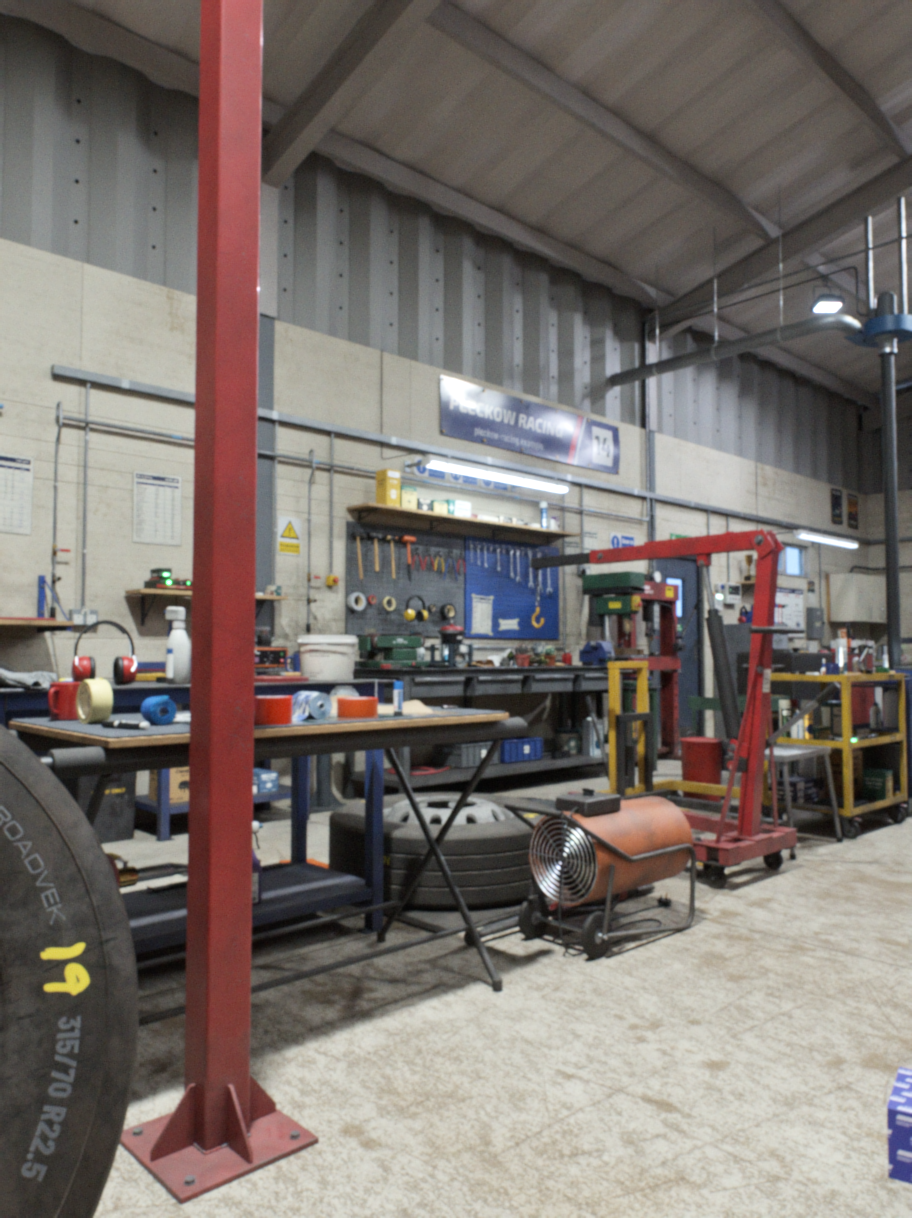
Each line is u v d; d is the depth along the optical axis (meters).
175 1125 1.753
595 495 8.201
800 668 6.386
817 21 5.894
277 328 5.921
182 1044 2.264
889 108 6.816
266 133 5.876
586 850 3.048
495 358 7.454
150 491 5.272
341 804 5.819
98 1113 1.145
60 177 5.056
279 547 5.864
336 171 6.438
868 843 4.683
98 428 5.080
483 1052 2.220
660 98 6.311
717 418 9.959
